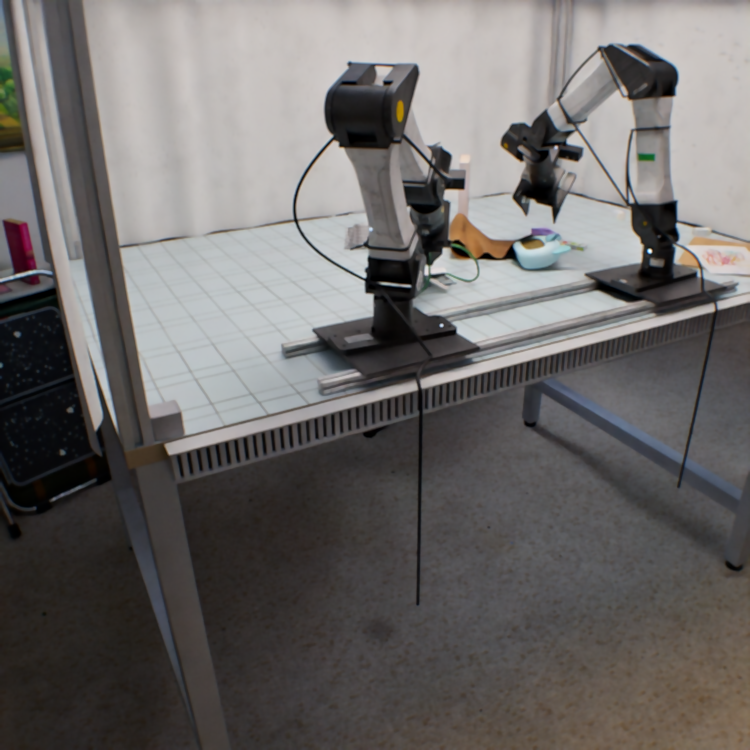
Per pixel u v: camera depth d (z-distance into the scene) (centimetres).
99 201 71.8
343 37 178.6
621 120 197.5
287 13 168.0
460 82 198.1
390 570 192.3
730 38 160.7
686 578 185.7
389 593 184.1
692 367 306.2
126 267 155.2
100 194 71.5
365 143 86.8
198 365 106.8
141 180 167.9
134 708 150.8
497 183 219.9
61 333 225.0
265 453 91.7
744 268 147.1
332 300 132.1
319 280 143.2
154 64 159.2
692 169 180.8
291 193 189.6
